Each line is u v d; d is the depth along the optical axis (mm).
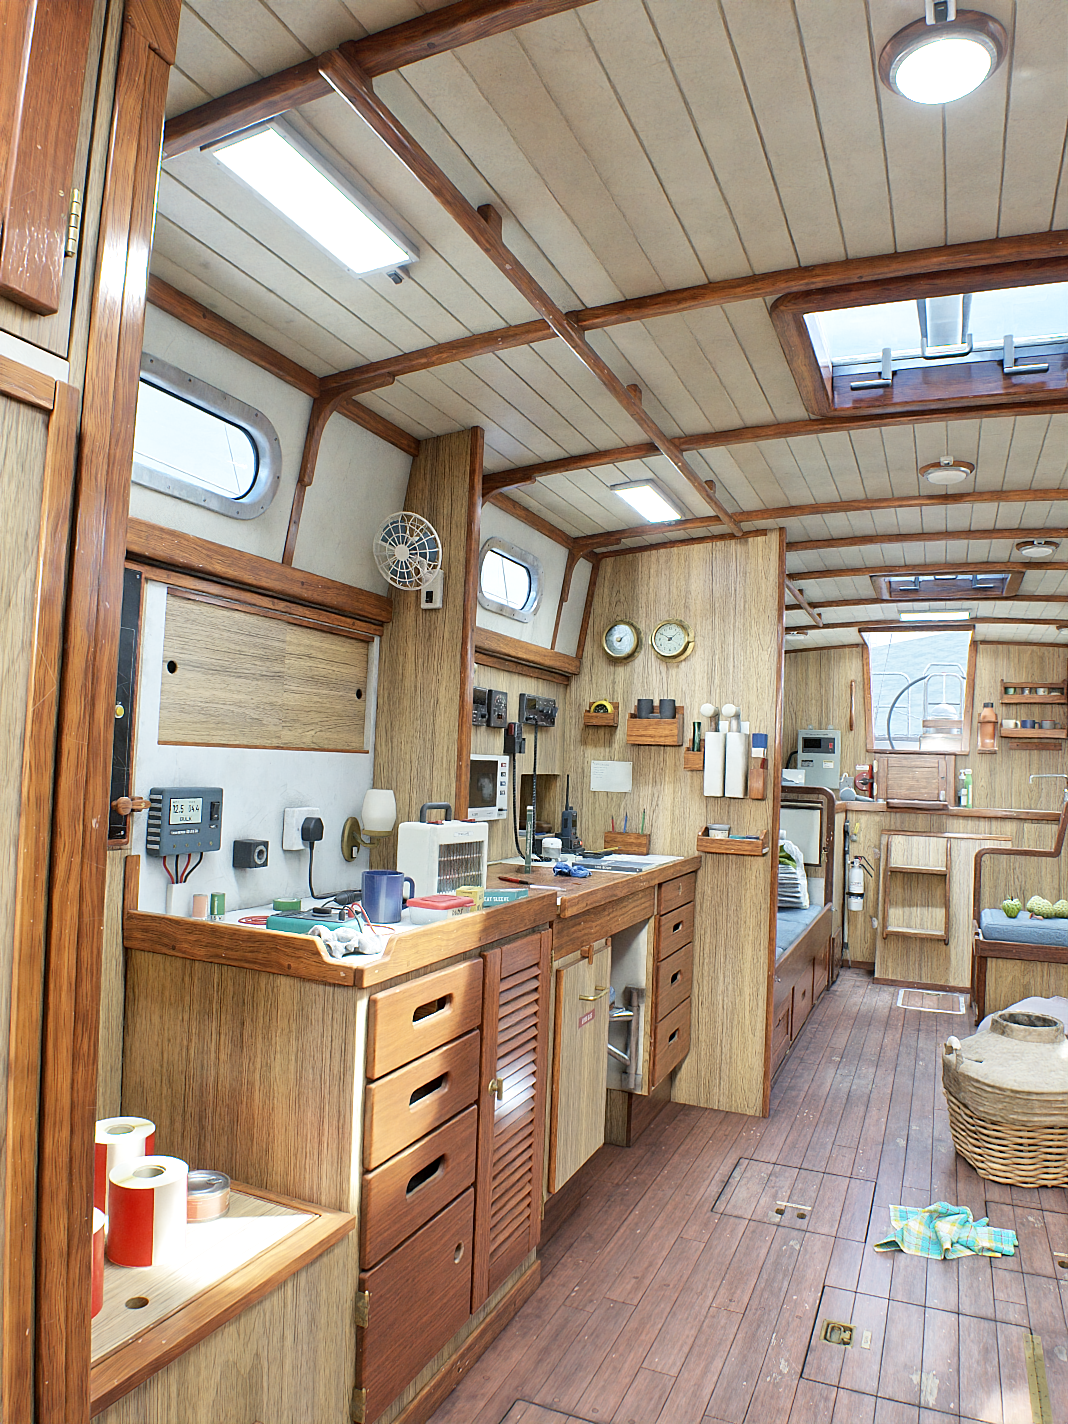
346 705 2158
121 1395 943
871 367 2039
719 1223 2296
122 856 1547
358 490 2086
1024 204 1300
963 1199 2445
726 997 3110
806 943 3908
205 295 1552
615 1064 2785
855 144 1195
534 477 2477
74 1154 720
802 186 1293
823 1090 3304
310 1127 1387
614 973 2806
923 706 8625
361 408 2023
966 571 3647
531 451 2368
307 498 1935
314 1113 1386
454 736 2158
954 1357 1748
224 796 1771
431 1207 1539
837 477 2603
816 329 1816
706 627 3221
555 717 3320
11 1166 649
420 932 1497
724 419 2186
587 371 1920
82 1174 727
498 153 1233
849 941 5457
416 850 1939
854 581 4003
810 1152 2751
